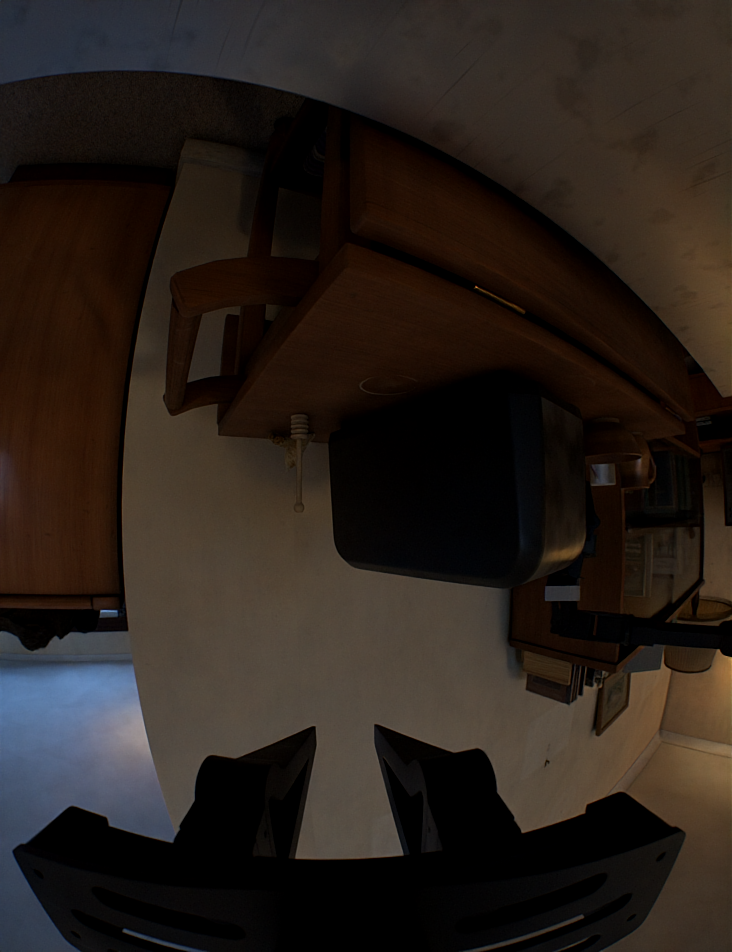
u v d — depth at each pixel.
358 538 0.414
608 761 1.312
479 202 0.183
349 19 0.071
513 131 0.133
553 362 0.258
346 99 0.121
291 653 0.605
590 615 0.443
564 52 0.072
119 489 0.574
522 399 0.265
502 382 0.270
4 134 0.282
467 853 0.055
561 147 0.137
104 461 0.535
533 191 0.179
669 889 0.601
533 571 0.267
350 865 0.054
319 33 0.079
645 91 0.076
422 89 0.113
